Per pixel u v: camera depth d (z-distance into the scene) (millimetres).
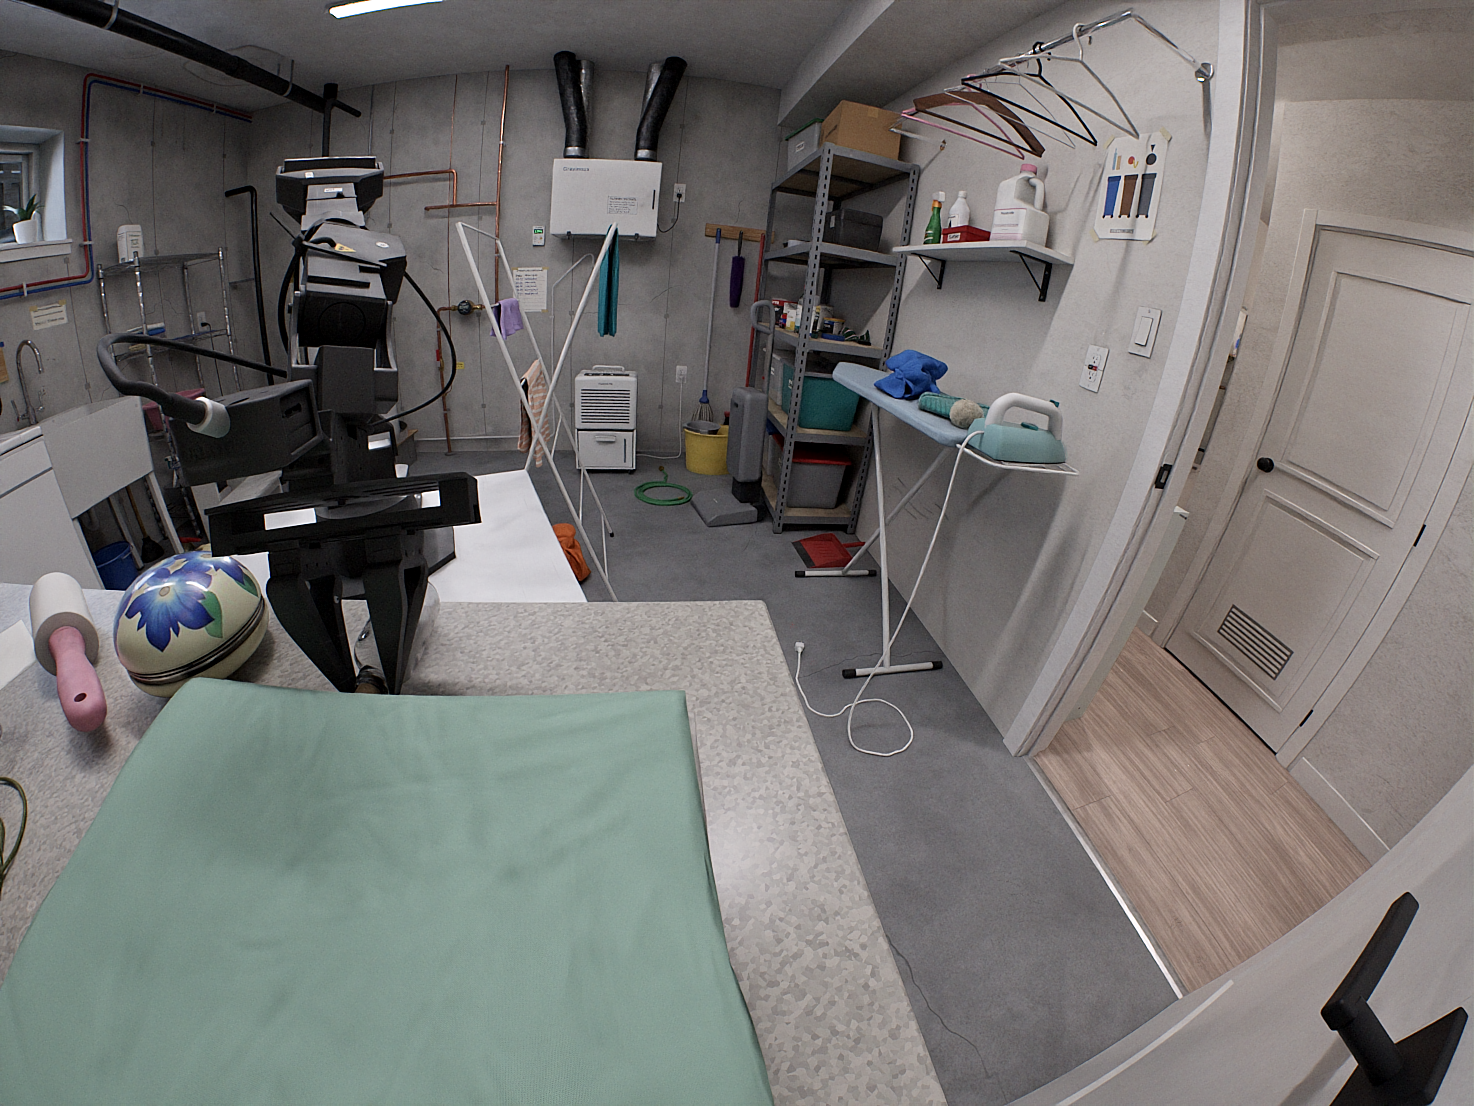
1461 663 635
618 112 2296
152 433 1489
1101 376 1045
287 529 189
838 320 2419
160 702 184
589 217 2342
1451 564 693
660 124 2202
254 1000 72
